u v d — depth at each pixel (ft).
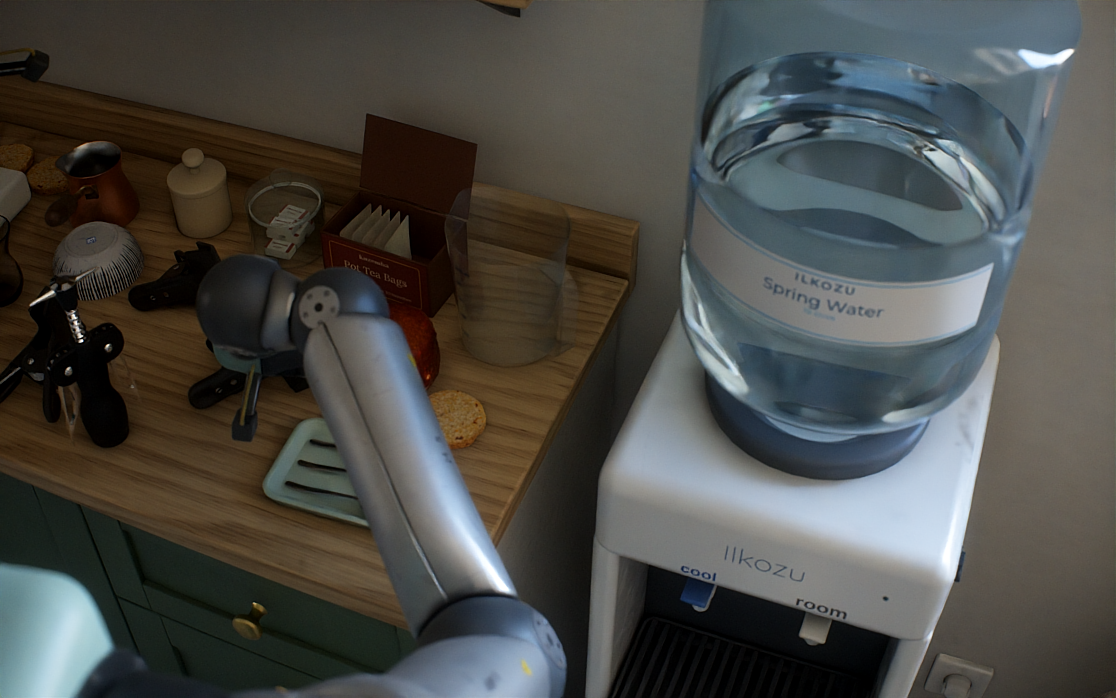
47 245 4.712
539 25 4.156
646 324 4.832
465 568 2.762
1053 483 4.577
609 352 4.755
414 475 2.836
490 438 4.044
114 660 1.656
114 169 4.652
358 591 3.613
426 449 2.882
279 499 3.792
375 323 3.015
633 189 4.449
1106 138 3.643
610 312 4.473
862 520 3.441
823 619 3.713
